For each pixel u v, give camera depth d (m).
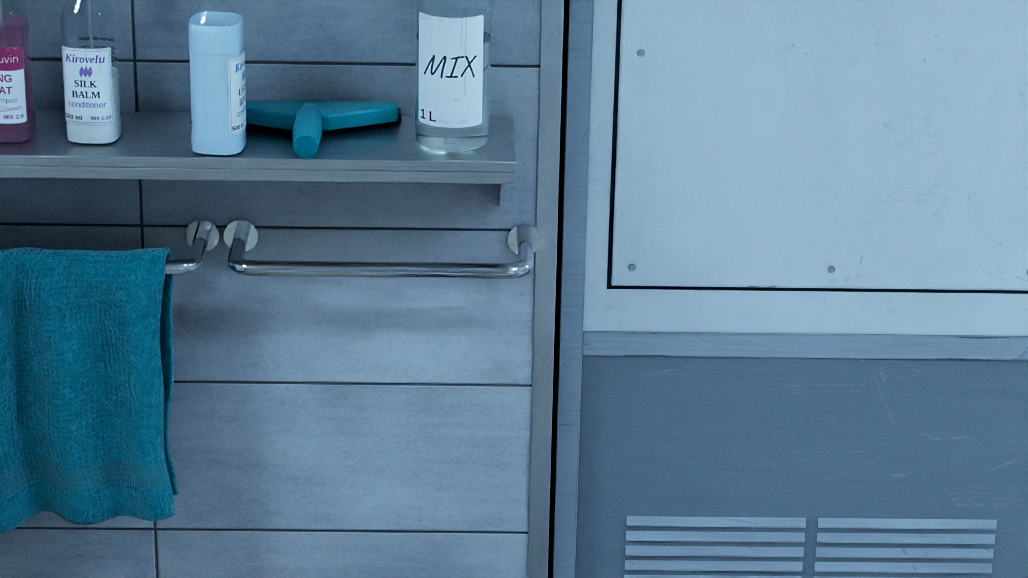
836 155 2.872
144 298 2.736
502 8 2.737
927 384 2.995
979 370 2.988
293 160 2.608
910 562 3.092
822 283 2.936
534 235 2.840
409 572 3.018
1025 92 2.845
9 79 2.636
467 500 2.980
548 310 2.880
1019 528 3.076
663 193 2.887
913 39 2.817
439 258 2.855
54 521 2.983
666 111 2.847
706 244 2.914
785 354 2.973
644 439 3.018
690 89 2.837
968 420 3.015
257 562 3.010
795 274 2.931
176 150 2.660
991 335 2.970
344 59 2.758
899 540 3.076
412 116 2.780
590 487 3.043
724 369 2.983
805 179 2.883
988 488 3.053
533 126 2.793
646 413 3.004
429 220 2.836
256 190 2.818
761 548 3.080
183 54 2.753
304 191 2.819
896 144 2.868
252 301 2.872
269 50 2.752
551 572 3.132
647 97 2.840
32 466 2.835
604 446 3.021
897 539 3.076
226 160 2.607
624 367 2.980
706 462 3.032
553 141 2.797
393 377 2.914
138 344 2.754
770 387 2.993
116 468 2.831
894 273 2.932
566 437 3.012
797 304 2.950
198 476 2.962
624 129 2.855
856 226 2.907
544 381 2.916
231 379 2.912
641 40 2.813
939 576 3.101
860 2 2.799
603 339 2.961
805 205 2.896
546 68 2.762
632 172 2.876
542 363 2.906
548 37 2.748
